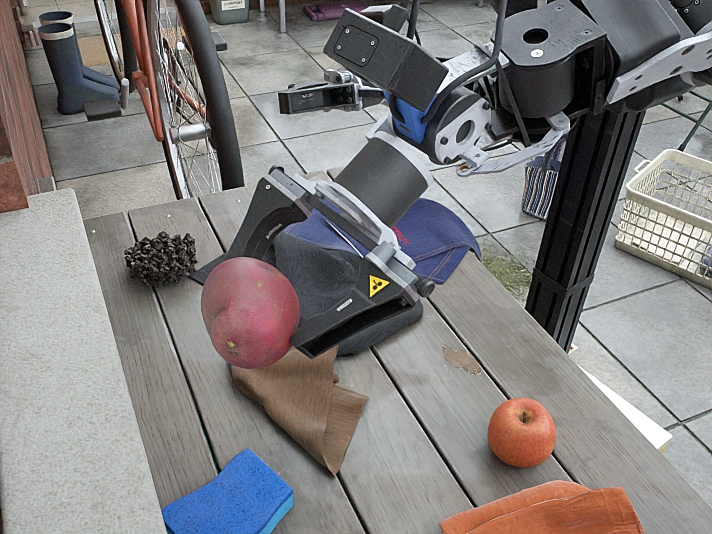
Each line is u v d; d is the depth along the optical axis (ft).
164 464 2.194
